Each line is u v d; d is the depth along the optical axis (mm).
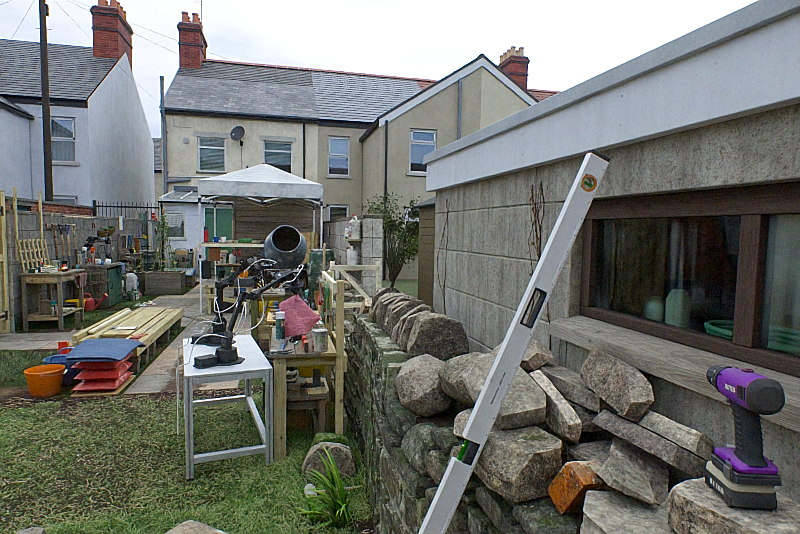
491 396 1376
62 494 2694
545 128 1831
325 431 3555
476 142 2435
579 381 1557
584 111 1597
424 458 1820
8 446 3268
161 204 14551
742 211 1153
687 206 1308
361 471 2861
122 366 4531
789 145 996
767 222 1117
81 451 3212
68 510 2547
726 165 1137
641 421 1261
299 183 8559
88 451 3220
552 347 1874
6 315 6551
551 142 1791
